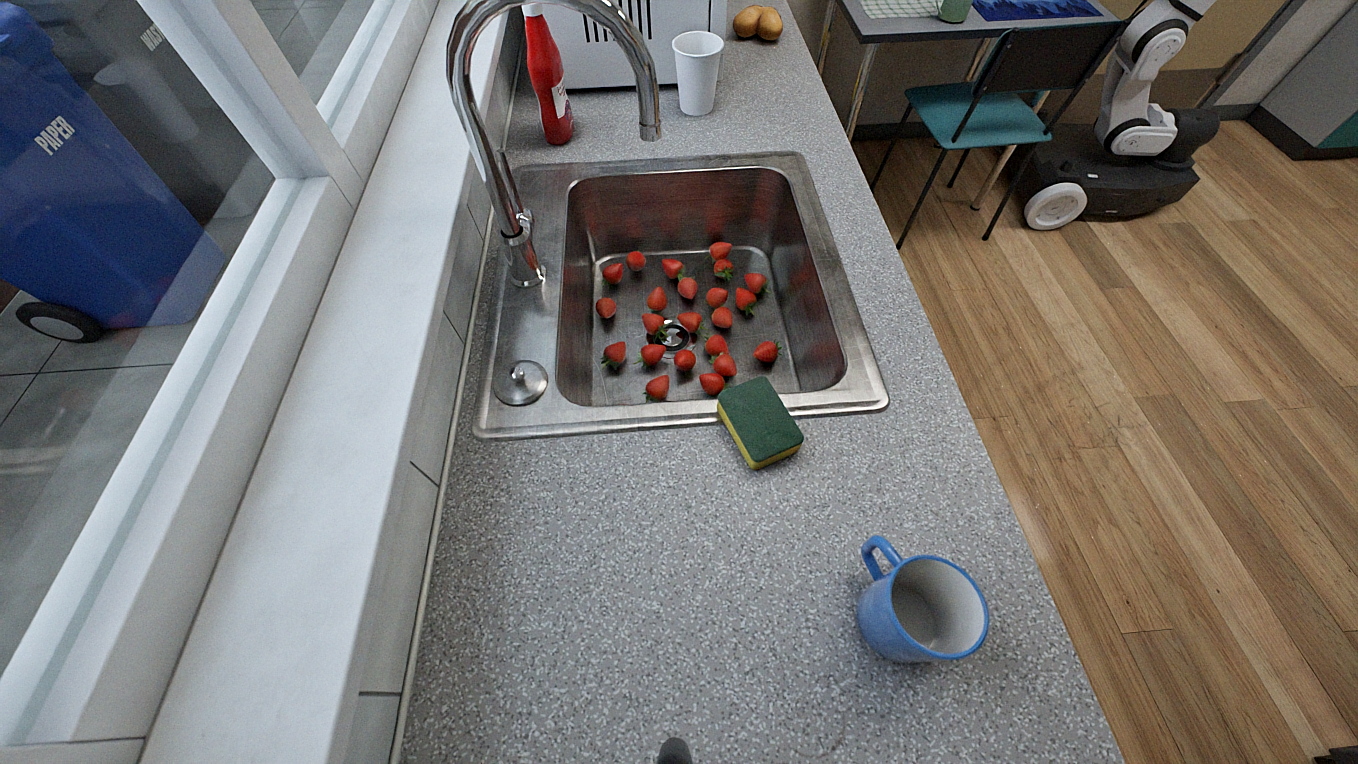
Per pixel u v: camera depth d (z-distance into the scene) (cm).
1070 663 46.9
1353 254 201.5
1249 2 206.9
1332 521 144.7
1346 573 137.2
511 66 102.4
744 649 47.8
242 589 37.7
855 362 65.0
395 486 42.7
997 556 52.1
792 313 85.9
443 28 85.7
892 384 63.4
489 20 45.9
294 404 46.3
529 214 71.7
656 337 88.0
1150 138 193.1
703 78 89.6
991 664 46.9
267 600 37.3
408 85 75.9
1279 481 151.3
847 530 53.7
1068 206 201.5
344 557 38.9
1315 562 138.8
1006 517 54.3
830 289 71.7
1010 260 201.4
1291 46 223.5
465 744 44.1
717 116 95.8
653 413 61.2
